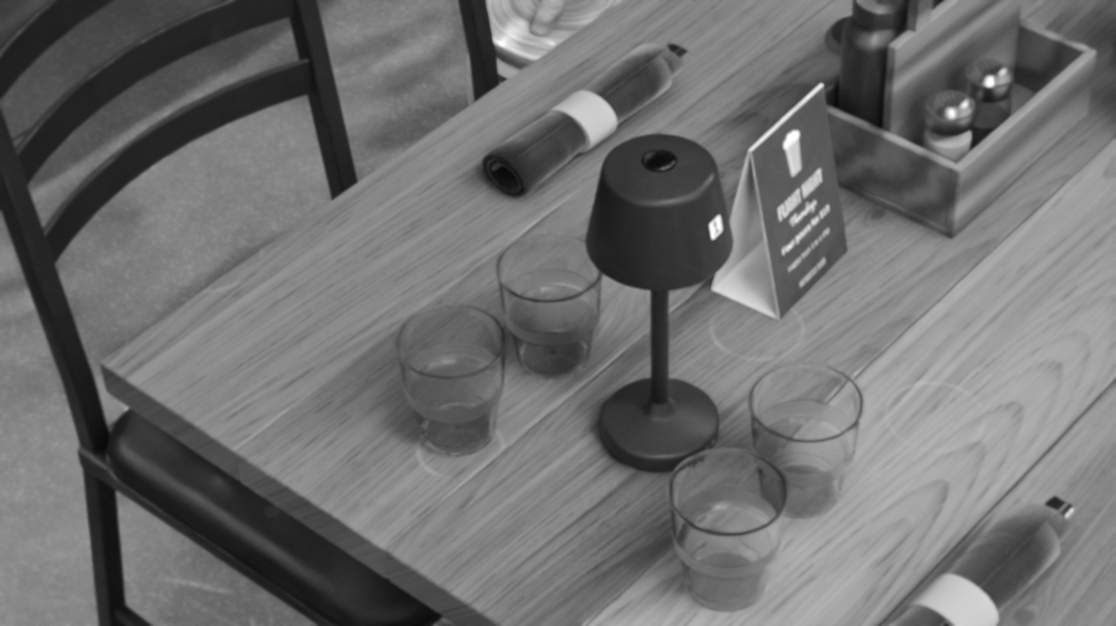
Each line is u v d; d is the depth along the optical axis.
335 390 1.692
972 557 1.498
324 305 1.765
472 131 1.929
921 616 1.460
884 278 1.771
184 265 2.975
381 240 1.823
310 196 3.078
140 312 2.907
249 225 3.035
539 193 1.863
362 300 1.768
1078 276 1.767
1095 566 1.538
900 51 1.754
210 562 2.576
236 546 1.991
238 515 2.000
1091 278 1.764
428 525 1.585
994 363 1.694
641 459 1.610
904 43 1.753
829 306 1.748
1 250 3.009
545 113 1.946
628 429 1.624
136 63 2.079
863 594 1.526
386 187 1.875
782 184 1.698
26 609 2.528
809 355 1.707
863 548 1.558
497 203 1.855
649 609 1.521
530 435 1.650
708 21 2.045
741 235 1.751
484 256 1.804
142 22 3.410
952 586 1.477
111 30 3.396
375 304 1.764
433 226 1.834
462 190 1.869
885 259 1.788
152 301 2.922
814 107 1.710
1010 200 1.840
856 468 1.616
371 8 3.420
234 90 2.163
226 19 2.128
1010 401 1.663
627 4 2.069
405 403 1.679
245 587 2.546
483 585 1.542
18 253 1.996
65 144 3.183
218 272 2.963
